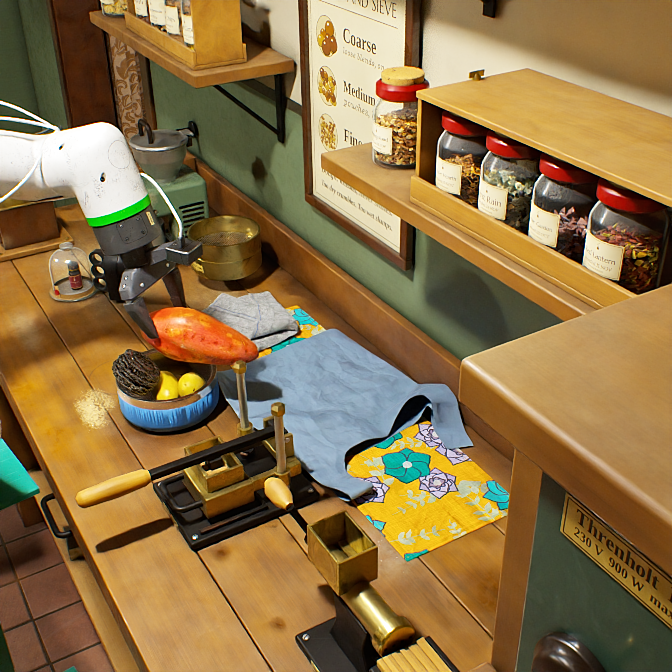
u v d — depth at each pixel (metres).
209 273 1.894
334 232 1.817
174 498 1.372
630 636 0.436
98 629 2.041
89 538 1.322
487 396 0.463
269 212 2.067
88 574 2.182
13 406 1.658
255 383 1.638
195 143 2.354
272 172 1.992
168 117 2.477
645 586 0.414
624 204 0.880
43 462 1.490
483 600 1.215
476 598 1.218
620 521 0.399
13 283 1.985
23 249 2.093
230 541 1.314
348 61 1.565
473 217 1.061
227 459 1.360
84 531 1.334
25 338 1.791
